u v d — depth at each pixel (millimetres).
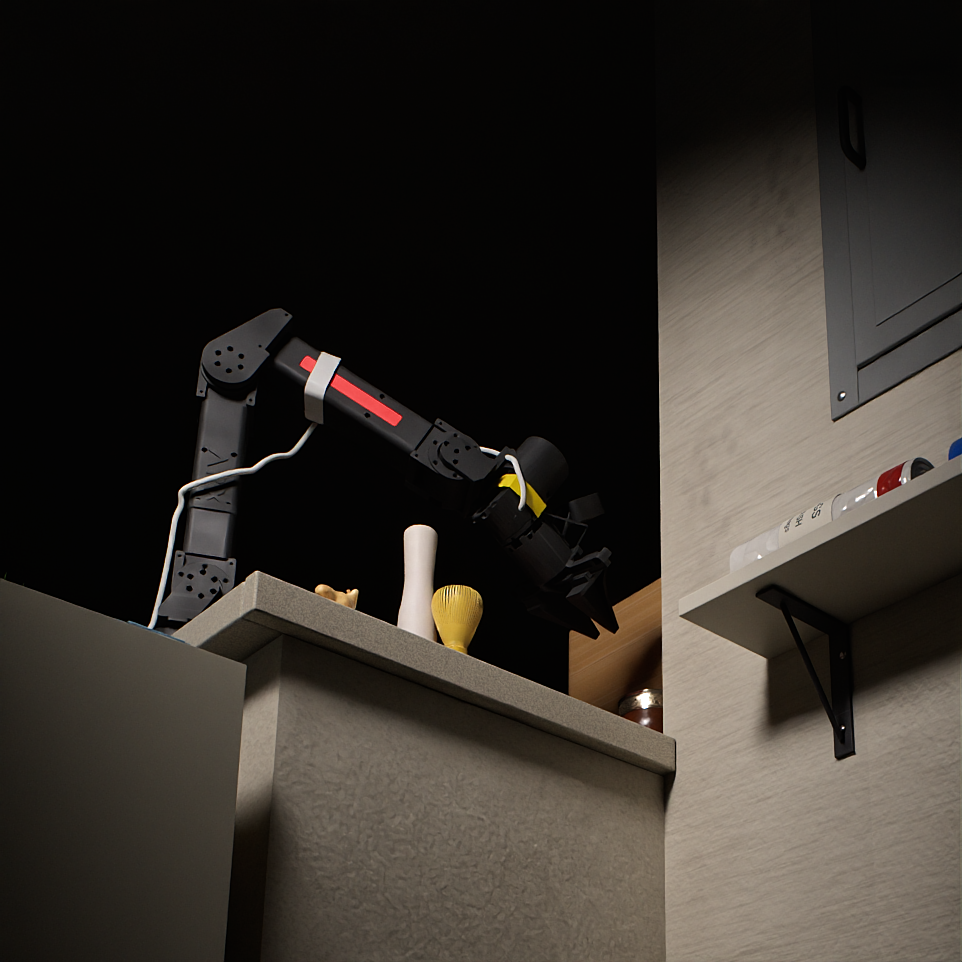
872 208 1460
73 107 2597
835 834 1350
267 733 1224
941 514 1209
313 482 3701
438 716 1340
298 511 3827
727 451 1568
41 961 993
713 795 1480
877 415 1414
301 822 1212
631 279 3011
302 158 2708
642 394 3368
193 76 2535
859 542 1250
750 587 1322
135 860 1057
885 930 1286
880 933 1289
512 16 2424
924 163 1419
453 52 2490
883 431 1404
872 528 1229
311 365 1572
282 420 3458
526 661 4645
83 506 3803
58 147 2682
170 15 2421
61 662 1049
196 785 1105
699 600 1356
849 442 1435
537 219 2853
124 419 3454
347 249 2929
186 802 1096
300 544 3981
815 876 1358
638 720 1668
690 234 1690
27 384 3330
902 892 1280
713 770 1487
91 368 3277
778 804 1411
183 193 2788
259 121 2627
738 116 1667
